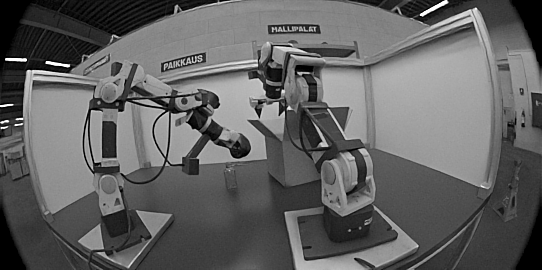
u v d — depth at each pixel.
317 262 0.224
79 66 1.574
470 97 0.282
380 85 0.835
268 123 0.817
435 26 0.324
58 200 0.271
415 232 0.236
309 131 0.331
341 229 0.247
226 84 0.932
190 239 0.317
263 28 1.676
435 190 0.351
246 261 0.259
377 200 0.402
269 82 0.535
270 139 0.674
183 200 0.513
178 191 0.587
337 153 0.253
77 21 2.294
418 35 0.429
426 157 0.539
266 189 0.581
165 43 1.653
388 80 0.754
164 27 1.618
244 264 0.251
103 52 1.593
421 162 0.571
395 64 0.667
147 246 0.254
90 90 0.520
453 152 0.386
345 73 0.942
